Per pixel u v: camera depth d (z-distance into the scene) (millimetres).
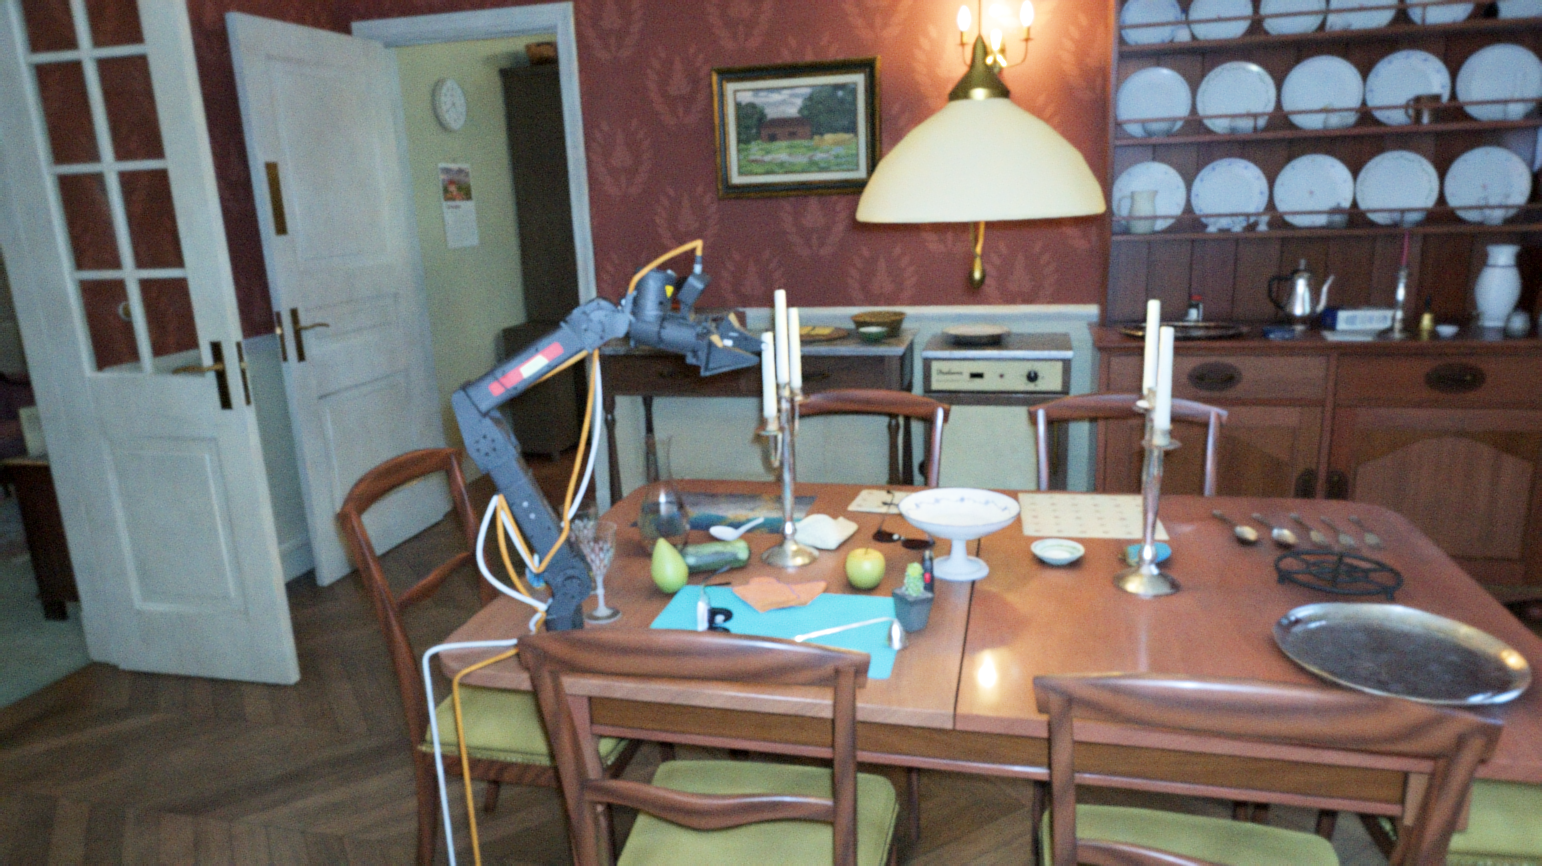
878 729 1496
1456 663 1443
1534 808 1574
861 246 3926
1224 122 3446
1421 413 3132
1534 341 2993
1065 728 1128
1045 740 1435
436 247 4999
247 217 3790
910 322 3952
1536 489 3107
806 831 1585
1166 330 1530
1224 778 1384
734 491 2413
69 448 3151
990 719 1361
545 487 5155
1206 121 3449
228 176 3696
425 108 4884
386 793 2543
